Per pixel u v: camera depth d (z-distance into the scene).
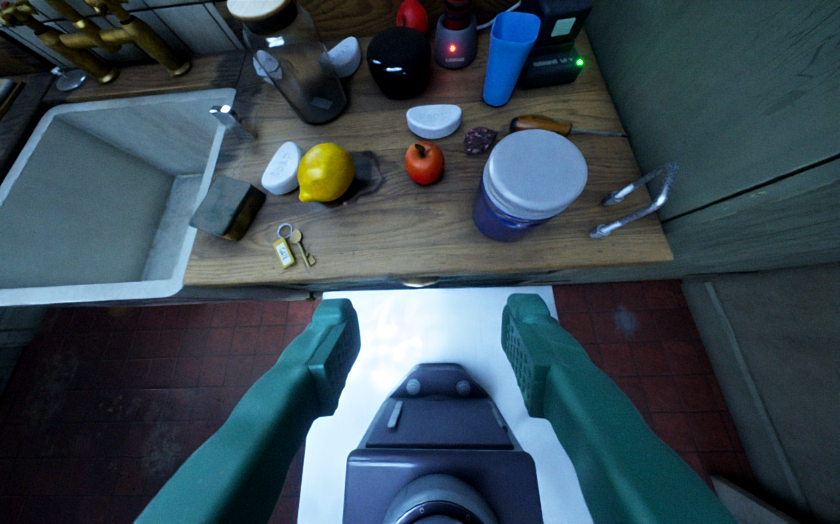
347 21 0.420
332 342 0.076
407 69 0.331
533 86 0.371
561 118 0.355
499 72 0.313
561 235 0.299
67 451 1.065
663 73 0.288
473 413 0.294
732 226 0.271
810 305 0.729
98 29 0.390
